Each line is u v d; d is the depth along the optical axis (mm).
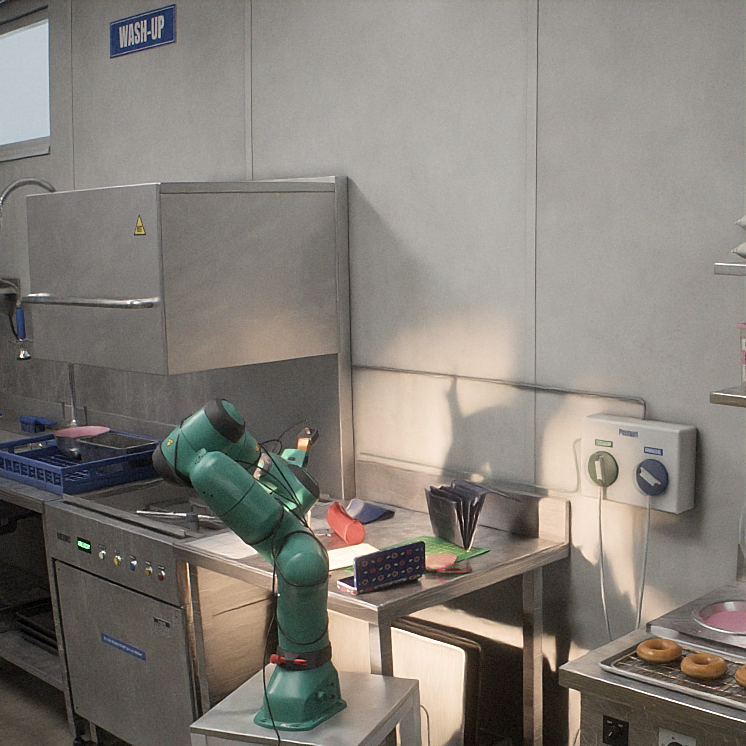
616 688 2224
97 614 3500
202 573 3121
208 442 2332
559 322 3037
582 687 2276
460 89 3073
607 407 3001
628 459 2890
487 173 3078
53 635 4009
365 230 3404
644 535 3015
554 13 2837
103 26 4060
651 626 2486
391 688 2621
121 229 2997
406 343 3395
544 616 3286
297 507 2695
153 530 3312
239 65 3612
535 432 3165
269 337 3257
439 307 3285
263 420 3798
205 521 3647
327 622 2480
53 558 3652
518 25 2912
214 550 3051
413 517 3413
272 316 3252
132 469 3828
